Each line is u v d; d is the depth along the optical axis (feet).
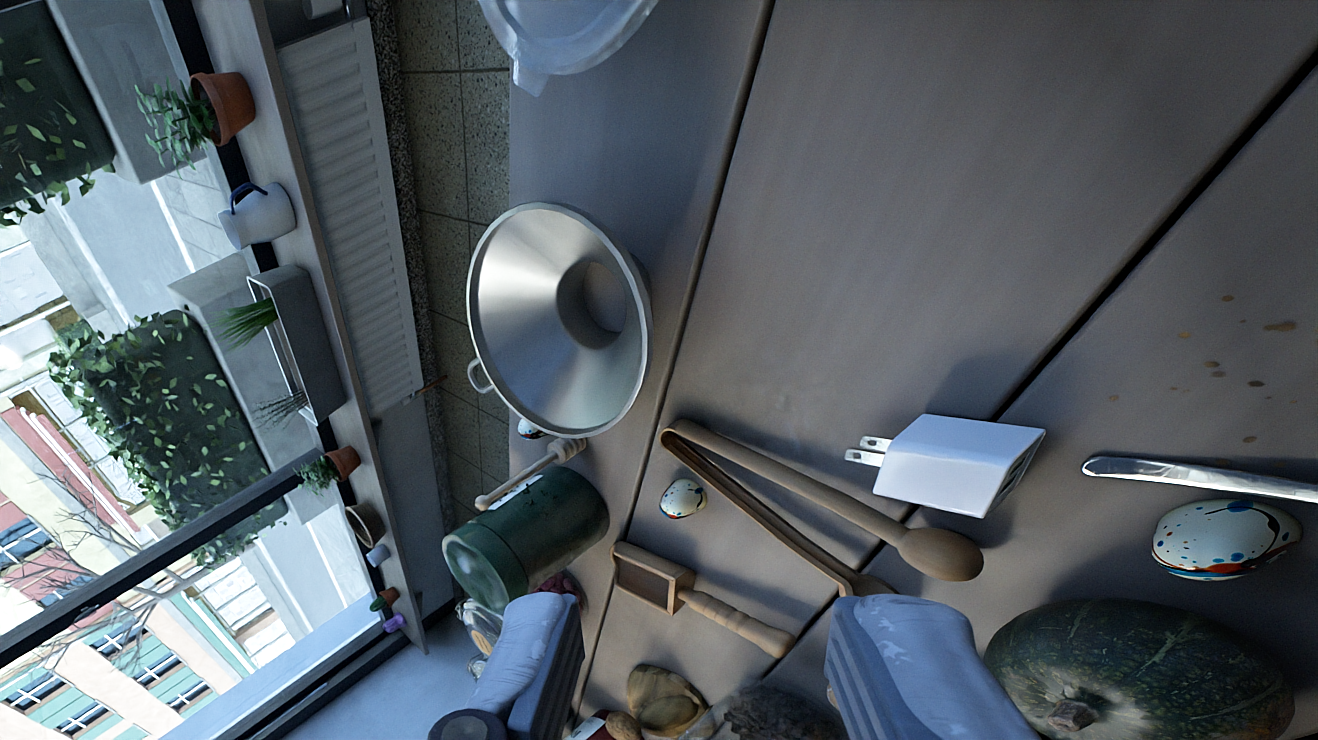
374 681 9.695
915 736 0.186
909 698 0.198
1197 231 0.513
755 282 0.849
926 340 0.721
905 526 0.852
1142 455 0.624
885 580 0.957
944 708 0.188
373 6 3.838
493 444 6.244
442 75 3.907
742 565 1.201
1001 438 0.683
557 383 1.167
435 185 4.600
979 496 0.695
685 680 1.638
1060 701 0.705
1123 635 0.647
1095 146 0.532
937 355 0.721
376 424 6.259
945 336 0.703
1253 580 0.611
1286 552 0.571
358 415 5.286
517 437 1.619
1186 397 0.575
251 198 3.827
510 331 1.176
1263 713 0.589
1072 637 0.680
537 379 1.195
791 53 0.667
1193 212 0.510
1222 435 0.570
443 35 3.713
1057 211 0.573
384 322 5.159
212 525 6.023
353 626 10.084
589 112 0.904
